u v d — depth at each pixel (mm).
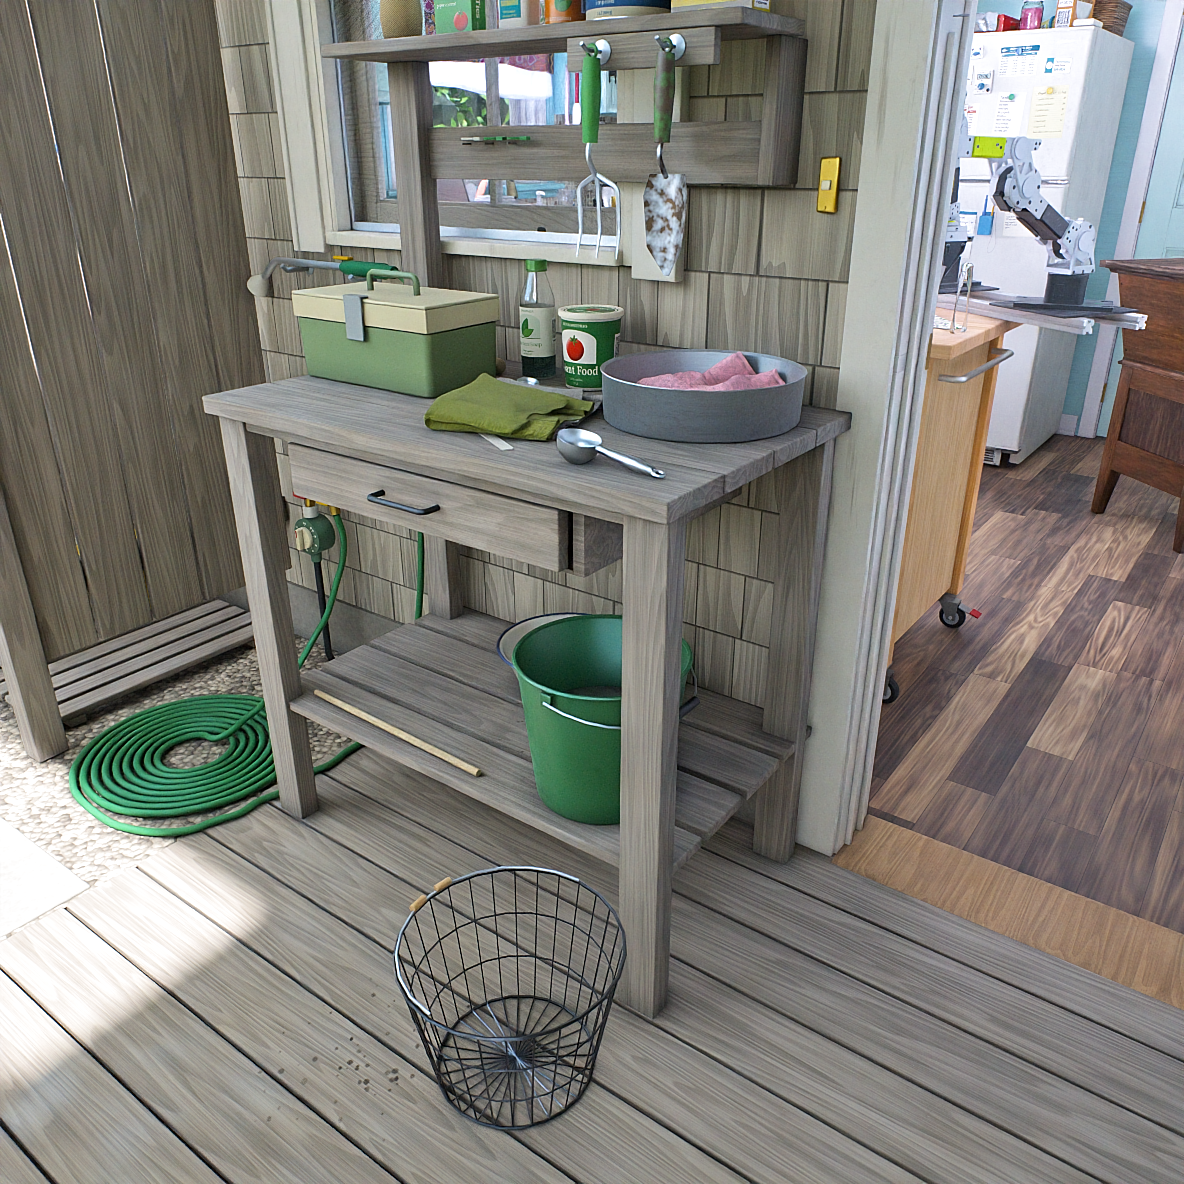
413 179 1890
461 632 2205
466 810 2066
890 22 1373
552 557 1364
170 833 1981
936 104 1410
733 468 1313
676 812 1603
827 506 1635
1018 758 2239
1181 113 4126
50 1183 1321
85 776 2156
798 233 1568
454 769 1716
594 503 1255
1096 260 4487
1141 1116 1416
